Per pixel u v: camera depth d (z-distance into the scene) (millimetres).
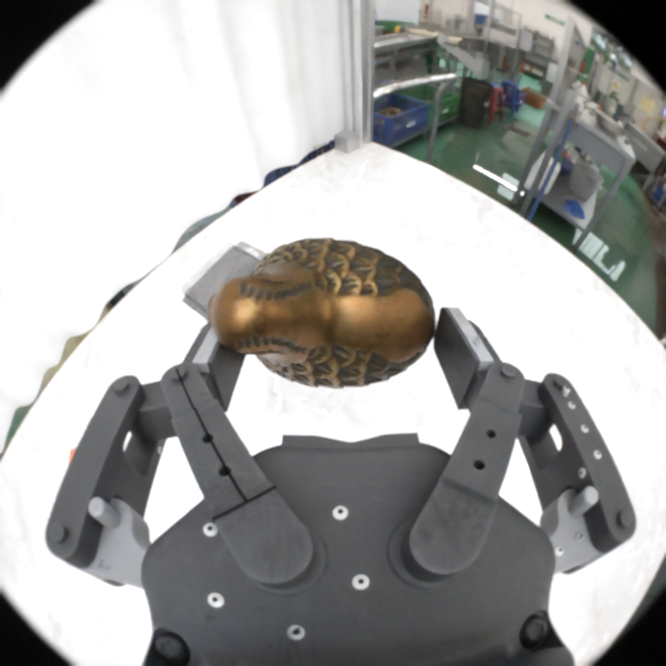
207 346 92
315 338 101
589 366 308
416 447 62
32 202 200
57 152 184
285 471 57
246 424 305
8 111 88
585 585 178
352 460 60
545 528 51
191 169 370
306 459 60
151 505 264
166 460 288
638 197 2001
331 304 102
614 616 127
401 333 109
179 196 397
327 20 300
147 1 110
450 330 107
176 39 190
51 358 335
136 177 306
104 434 59
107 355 351
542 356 320
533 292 362
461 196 454
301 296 94
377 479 56
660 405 263
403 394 312
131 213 324
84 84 152
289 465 58
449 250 397
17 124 112
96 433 59
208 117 329
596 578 177
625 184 2099
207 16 185
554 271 378
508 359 321
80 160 217
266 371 331
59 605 167
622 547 186
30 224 213
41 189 201
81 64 128
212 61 253
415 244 403
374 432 296
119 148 257
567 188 1550
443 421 296
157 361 343
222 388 94
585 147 987
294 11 254
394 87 558
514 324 341
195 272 402
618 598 143
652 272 1455
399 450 61
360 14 267
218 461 52
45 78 99
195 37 209
